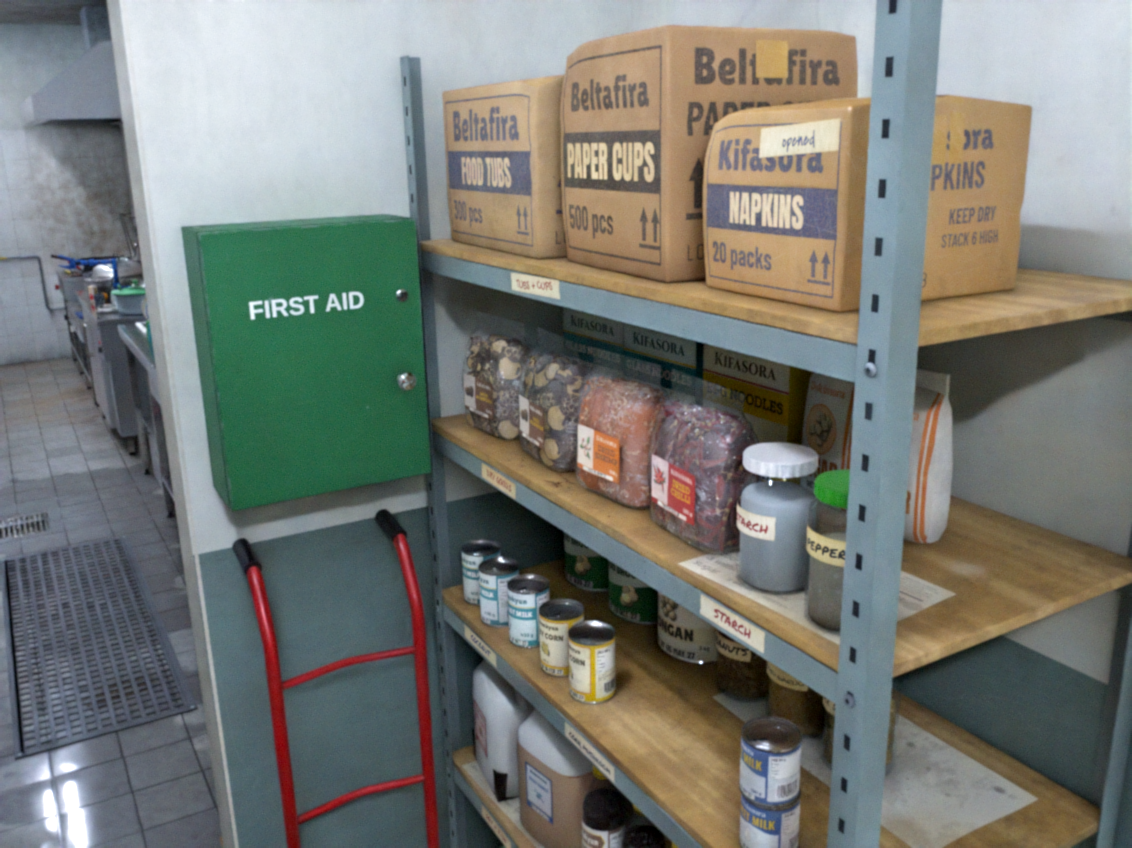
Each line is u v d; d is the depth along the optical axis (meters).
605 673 1.595
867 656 0.970
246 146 1.682
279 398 1.657
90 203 8.873
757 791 1.221
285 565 1.888
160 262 1.656
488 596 1.852
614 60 1.263
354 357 1.706
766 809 1.223
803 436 1.442
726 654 1.593
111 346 5.883
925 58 0.829
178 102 1.614
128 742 3.152
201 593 1.818
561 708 1.602
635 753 1.474
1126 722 1.264
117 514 5.128
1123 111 1.172
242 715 1.913
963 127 1.028
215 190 1.673
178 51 1.597
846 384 1.370
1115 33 1.165
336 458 1.731
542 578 1.817
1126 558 1.233
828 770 1.422
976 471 1.437
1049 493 1.339
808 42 1.238
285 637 1.921
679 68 1.168
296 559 1.896
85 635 3.843
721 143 1.125
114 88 6.917
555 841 1.794
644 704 1.601
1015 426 1.369
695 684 1.656
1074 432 1.293
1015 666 1.430
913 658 1.015
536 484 1.554
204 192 1.665
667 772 1.428
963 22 1.339
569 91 1.388
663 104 1.180
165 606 4.085
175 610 4.049
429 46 1.800
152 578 4.354
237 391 1.619
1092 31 1.188
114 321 5.860
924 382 1.267
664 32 1.157
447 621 1.996
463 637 1.932
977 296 1.089
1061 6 1.217
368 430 1.749
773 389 1.484
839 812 1.042
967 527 1.343
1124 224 1.192
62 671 3.579
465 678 2.152
